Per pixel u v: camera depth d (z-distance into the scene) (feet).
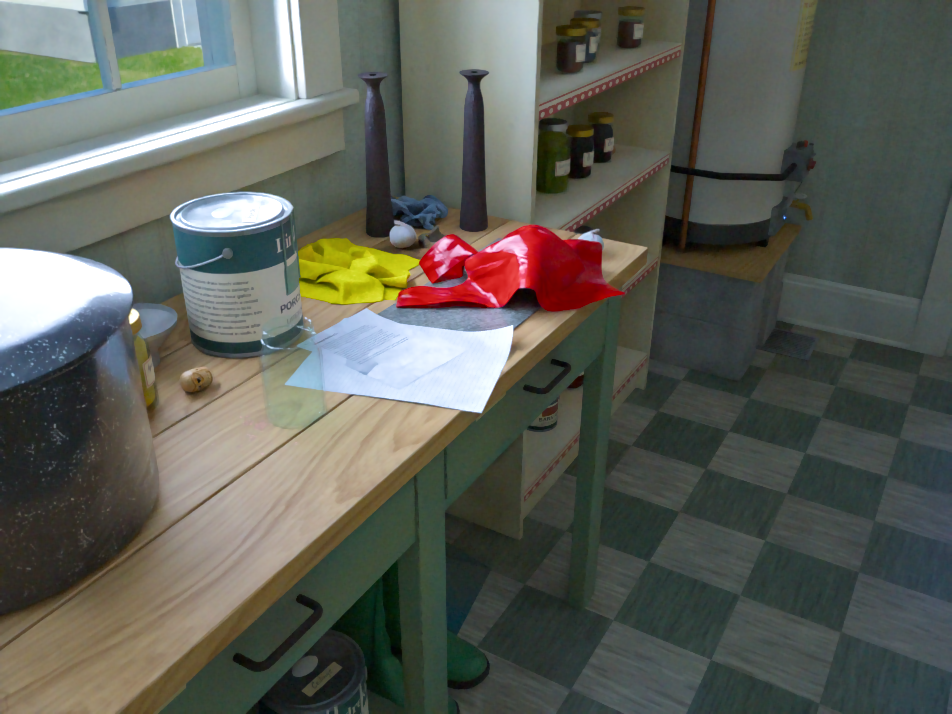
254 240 3.954
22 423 2.500
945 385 9.756
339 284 4.788
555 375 5.004
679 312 9.809
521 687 6.085
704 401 9.427
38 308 2.680
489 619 6.640
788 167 8.975
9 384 2.418
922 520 7.697
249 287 4.039
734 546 7.383
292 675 4.481
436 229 5.505
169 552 2.992
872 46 9.448
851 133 9.907
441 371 4.076
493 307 4.675
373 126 5.297
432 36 5.884
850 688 6.094
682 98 8.877
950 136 9.423
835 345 10.578
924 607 6.777
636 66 7.099
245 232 3.915
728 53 8.471
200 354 4.229
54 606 2.770
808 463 8.438
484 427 4.344
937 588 6.959
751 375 9.927
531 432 8.047
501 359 4.195
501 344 4.290
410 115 6.231
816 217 10.480
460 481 4.258
